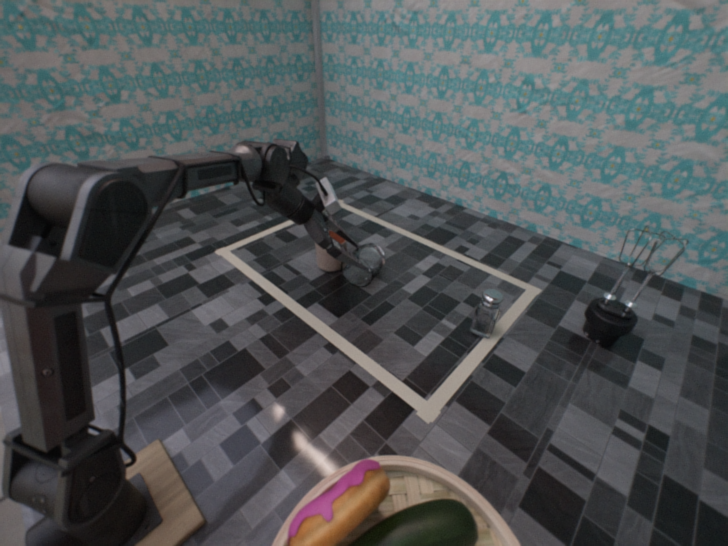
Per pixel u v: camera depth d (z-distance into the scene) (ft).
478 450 1.647
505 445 1.668
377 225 3.446
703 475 1.569
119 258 0.997
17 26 2.483
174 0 3.073
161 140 3.467
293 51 4.090
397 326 2.309
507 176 3.335
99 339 2.182
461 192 3.771
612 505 1.466
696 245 2.563
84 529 1.140
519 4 2.676
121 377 1.056
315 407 1.819
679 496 1.497
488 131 3.274
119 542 1.274
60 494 0.991
